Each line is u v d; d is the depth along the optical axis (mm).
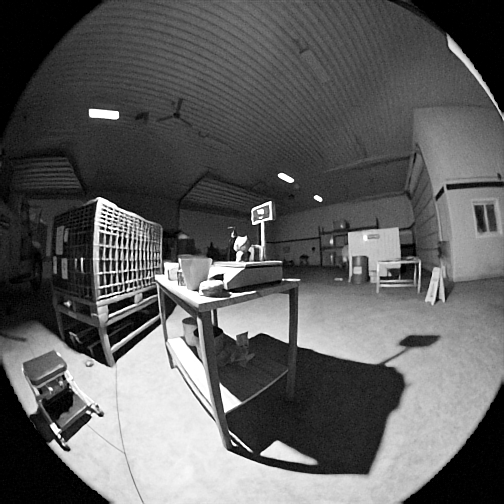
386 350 1070
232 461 351
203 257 5029
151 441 341
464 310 796
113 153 4627
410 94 1869
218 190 10345
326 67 2333
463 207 1672
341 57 1865
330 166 7732
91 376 570
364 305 2524
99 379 599
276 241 19719
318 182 9888
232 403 554
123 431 306
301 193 11945
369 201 11626
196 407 721
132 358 1076
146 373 938
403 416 324
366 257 4609
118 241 1265
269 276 749
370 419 448
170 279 884
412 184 5910
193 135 5215
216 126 4929
